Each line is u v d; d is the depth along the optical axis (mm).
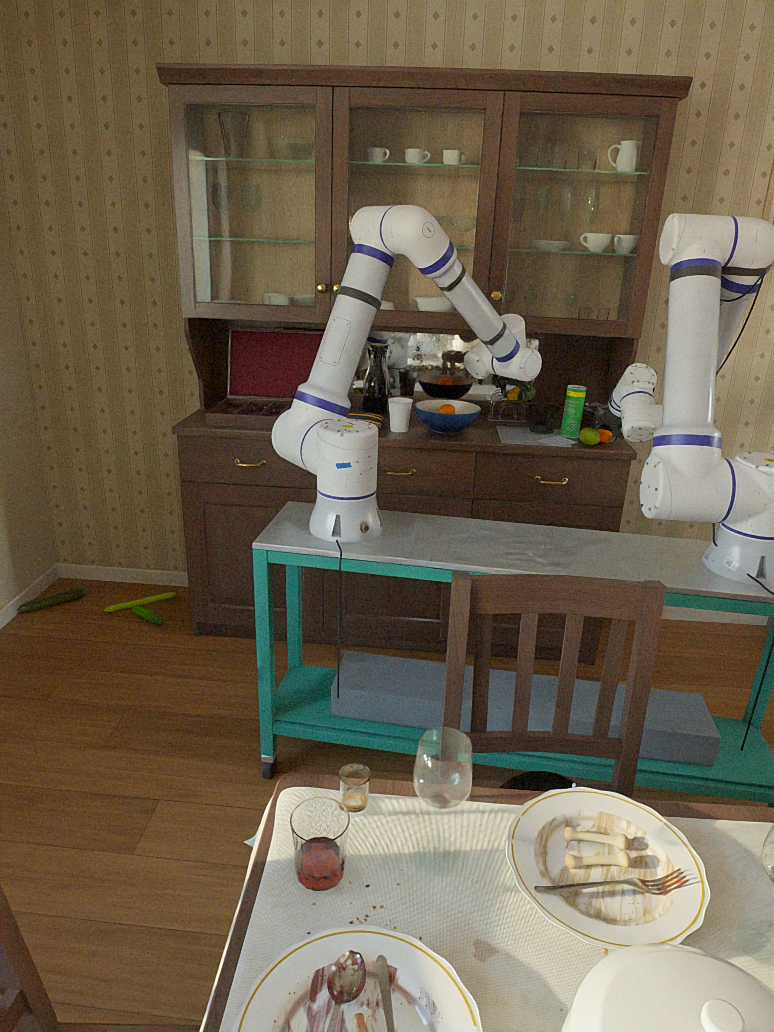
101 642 2669
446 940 769
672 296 1635
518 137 2102
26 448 2848
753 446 2701
